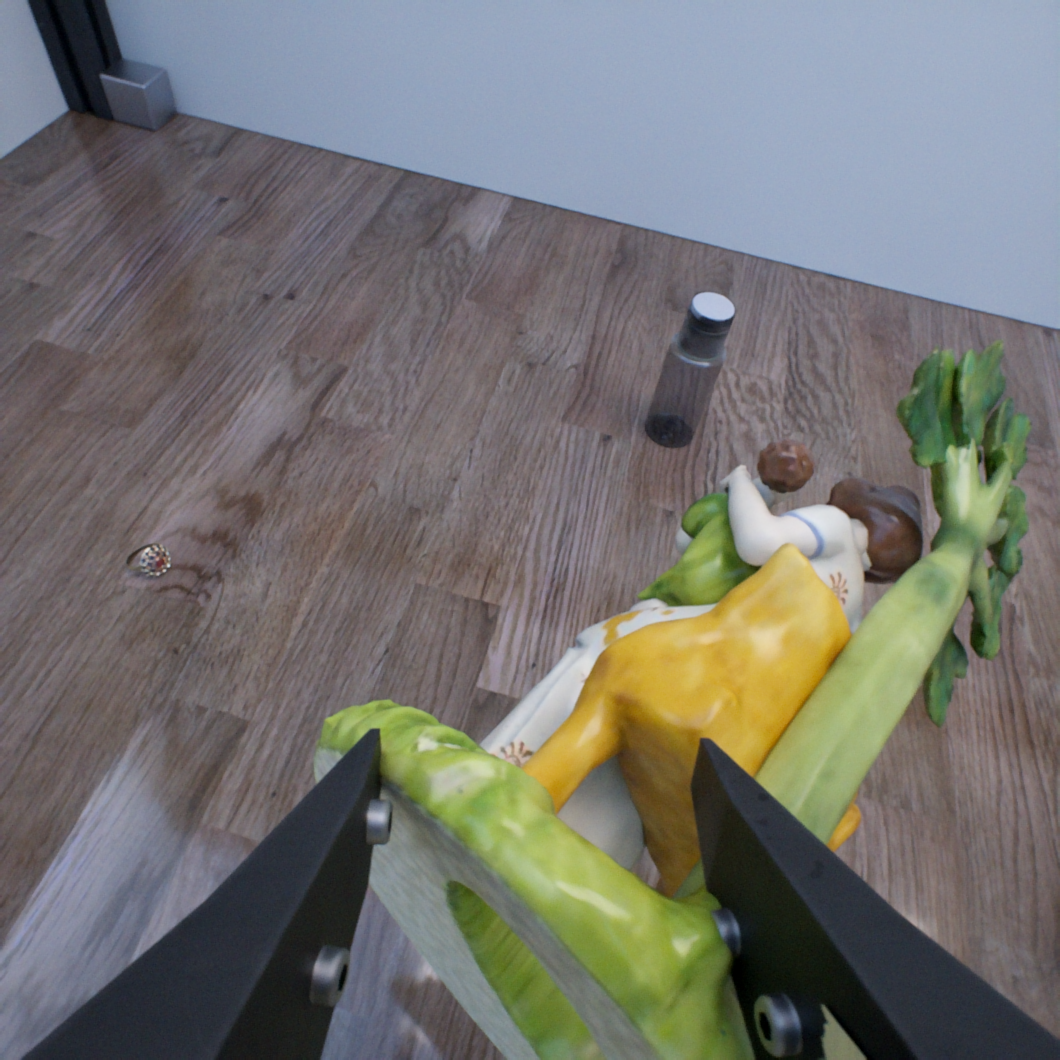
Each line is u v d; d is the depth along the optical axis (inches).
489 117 23.97
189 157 25.00
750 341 22.60
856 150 22.09
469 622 16.00
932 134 21.32
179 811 13.17
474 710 14.86
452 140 24.84
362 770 4.06
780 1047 3.34
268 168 25.15
